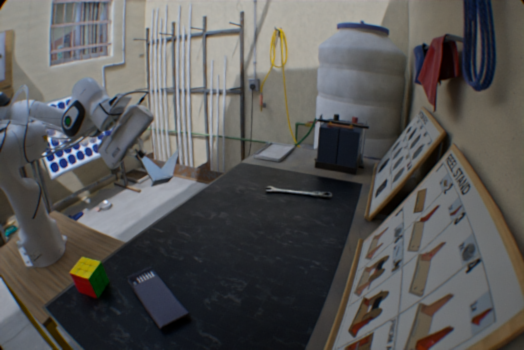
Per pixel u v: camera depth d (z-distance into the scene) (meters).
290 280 0.542
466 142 0.443
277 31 2.232
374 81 1.456
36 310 0.432
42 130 0.565
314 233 0.693
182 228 0.705
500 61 0.261
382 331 0.295
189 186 2.808
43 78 1.777
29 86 1.656
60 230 0.748
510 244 0.179
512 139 0.239
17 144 0.476
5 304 1.052
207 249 0.631
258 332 0.422
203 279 0.539
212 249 0.632
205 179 2.849
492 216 0.234
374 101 1.512
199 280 0.536
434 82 0.532
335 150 1.035
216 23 2.418
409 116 1.637
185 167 2.907
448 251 0.285
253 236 0.682
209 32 2.453
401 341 0.244
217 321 0.441
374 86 1.468
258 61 2.414
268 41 2.302
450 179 0.400
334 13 1.974
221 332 0.419
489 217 0.239
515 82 0.220
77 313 0.403
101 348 0.345
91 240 0.723
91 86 0.655
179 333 0.408
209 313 0.457
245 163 1.127
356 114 1.560
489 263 0.195
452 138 0.555
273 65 2.374
